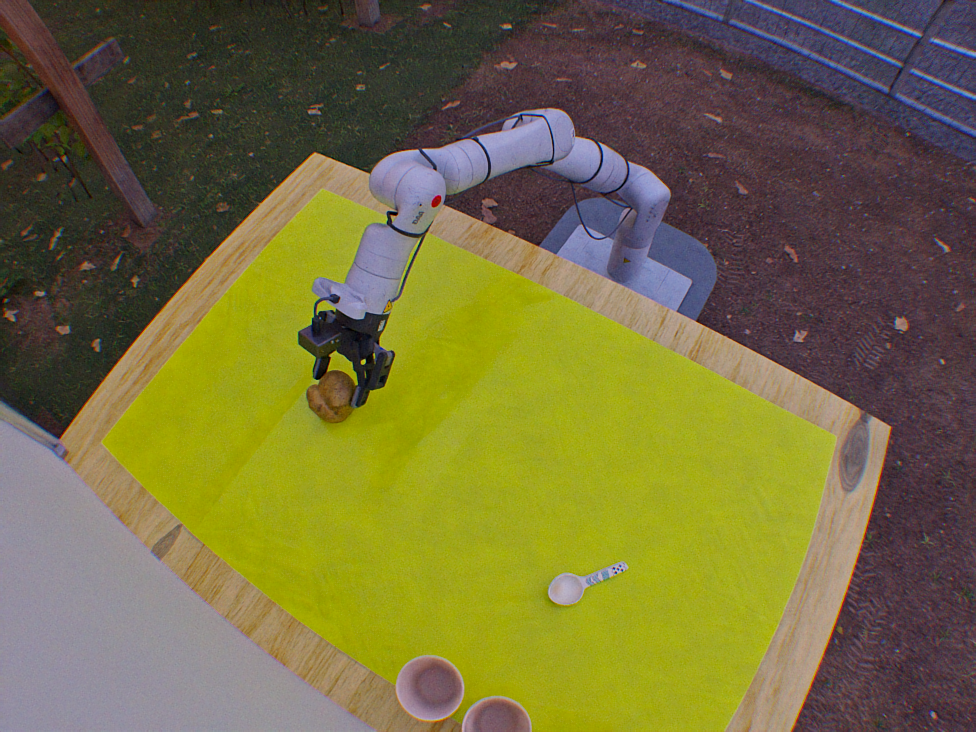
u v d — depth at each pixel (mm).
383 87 2396
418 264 1006
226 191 2104
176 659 439
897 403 1650
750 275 1891
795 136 2274
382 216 1064
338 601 738
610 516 795
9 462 557
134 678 339
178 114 2387
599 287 983
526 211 2022
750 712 653
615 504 804
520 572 760
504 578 756
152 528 780
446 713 591
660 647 705
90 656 318
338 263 1011
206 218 2038
